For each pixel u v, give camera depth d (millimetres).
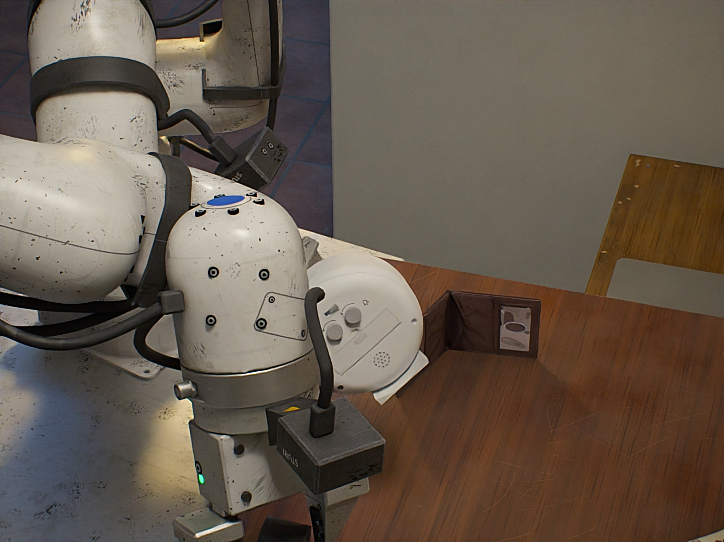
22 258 911
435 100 2239
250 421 948
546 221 2300
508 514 1257
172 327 1536
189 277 927
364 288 1161
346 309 1164
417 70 2221
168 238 951
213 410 954
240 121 1435
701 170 2141
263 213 935
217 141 1113
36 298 959
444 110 2244
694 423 1333
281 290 932
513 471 1292
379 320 1170
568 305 1448
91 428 1480
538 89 2185
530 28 2138
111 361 1542
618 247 2016
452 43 2182
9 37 3409
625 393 1360
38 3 1142
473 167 2283
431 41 2190
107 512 1401
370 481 1284
